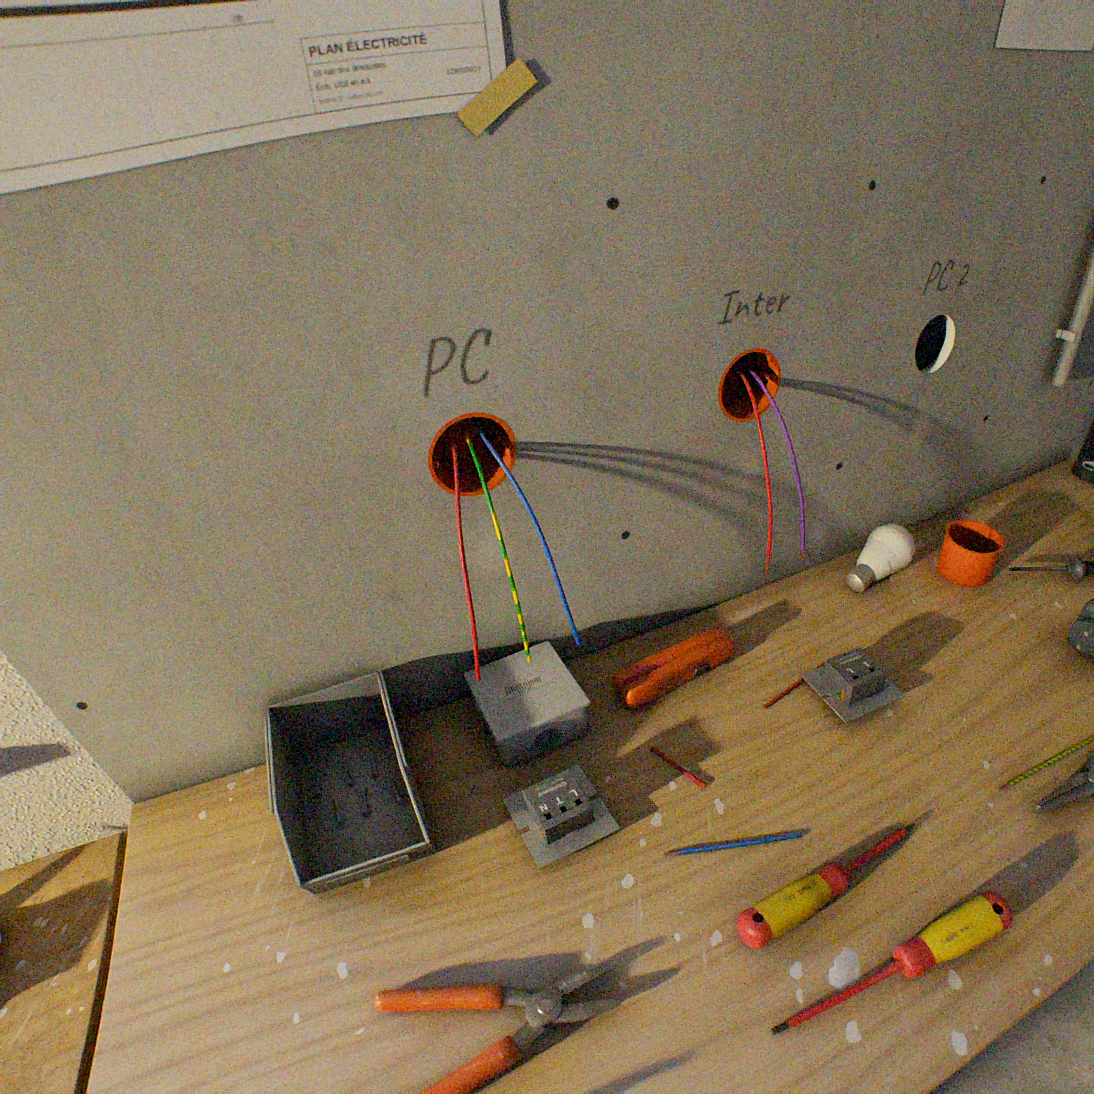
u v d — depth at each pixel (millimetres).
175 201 316
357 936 418
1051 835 421
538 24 339
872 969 367
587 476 536
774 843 455
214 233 334
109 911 524
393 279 392
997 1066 882
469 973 394
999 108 496
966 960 361
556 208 408
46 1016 449
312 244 361
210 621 464
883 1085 313
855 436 645
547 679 559
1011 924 375
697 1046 343
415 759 552
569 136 384
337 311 389
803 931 396
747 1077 326
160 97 286
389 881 455
